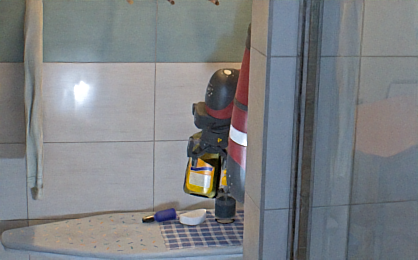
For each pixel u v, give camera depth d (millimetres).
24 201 2520
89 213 2595
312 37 1279
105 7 2515
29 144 2031
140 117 2604
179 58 2616
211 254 2355
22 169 2503
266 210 1355
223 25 2646
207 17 2625
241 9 2657
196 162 2385
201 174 2407
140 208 2648
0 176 2483
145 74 2588
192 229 2496
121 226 2474
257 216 1363
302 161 1308
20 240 2292
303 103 1301
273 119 1333
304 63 1297
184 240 2405
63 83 2507
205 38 2634
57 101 2509
